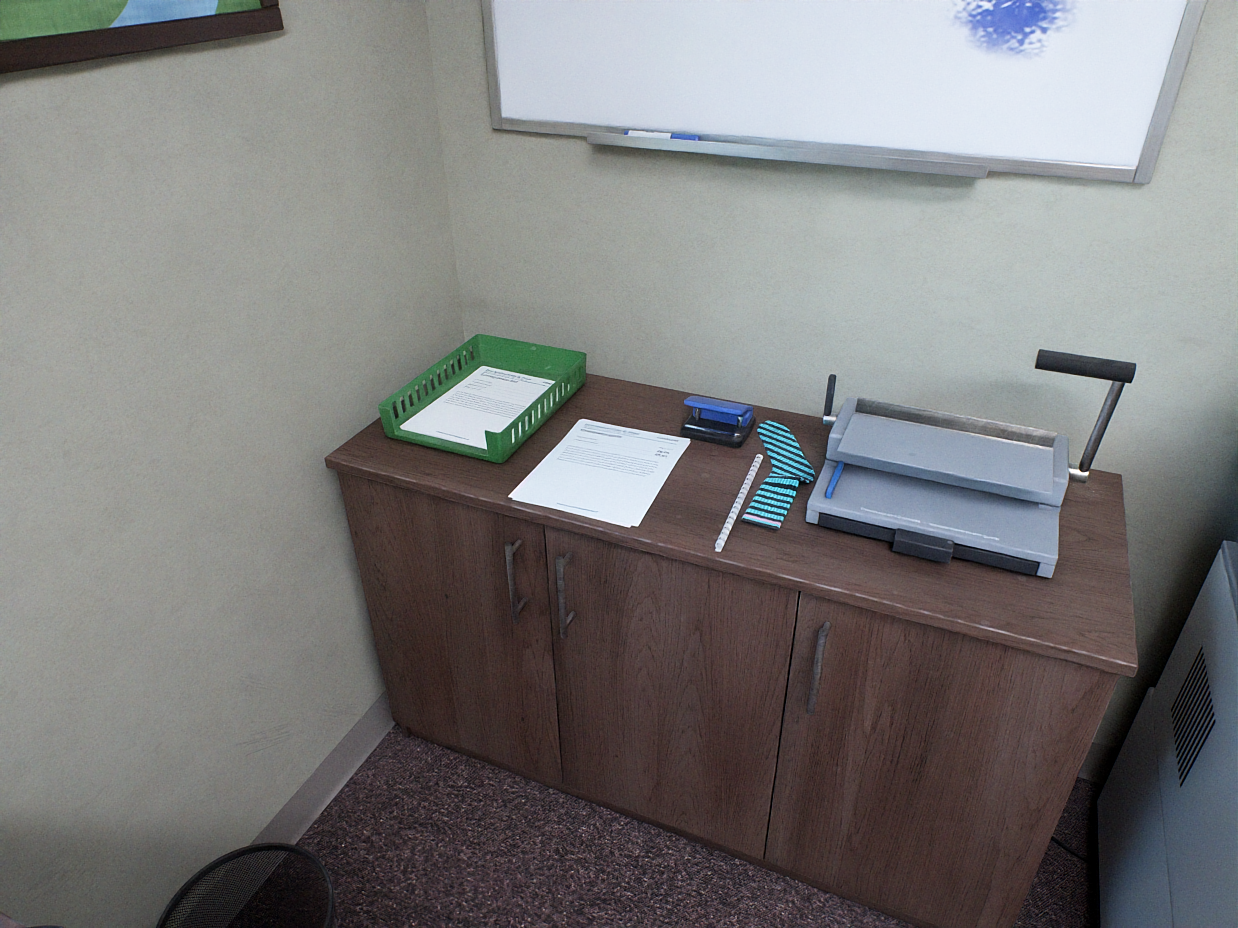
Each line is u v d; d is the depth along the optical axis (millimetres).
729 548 1291
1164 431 1430
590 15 1454
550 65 1525
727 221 1552
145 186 1142
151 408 1223
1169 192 1260
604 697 1559
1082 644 1114
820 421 1608
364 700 1873
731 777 1528
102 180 1086
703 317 1668
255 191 1311
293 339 1449
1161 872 1257
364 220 1549
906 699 1276
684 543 1302
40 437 1083
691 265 1623
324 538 1633
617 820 1768
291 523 1540
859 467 1391
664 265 1646
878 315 1527
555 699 1622
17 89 973
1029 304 1415
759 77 1395
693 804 1612
